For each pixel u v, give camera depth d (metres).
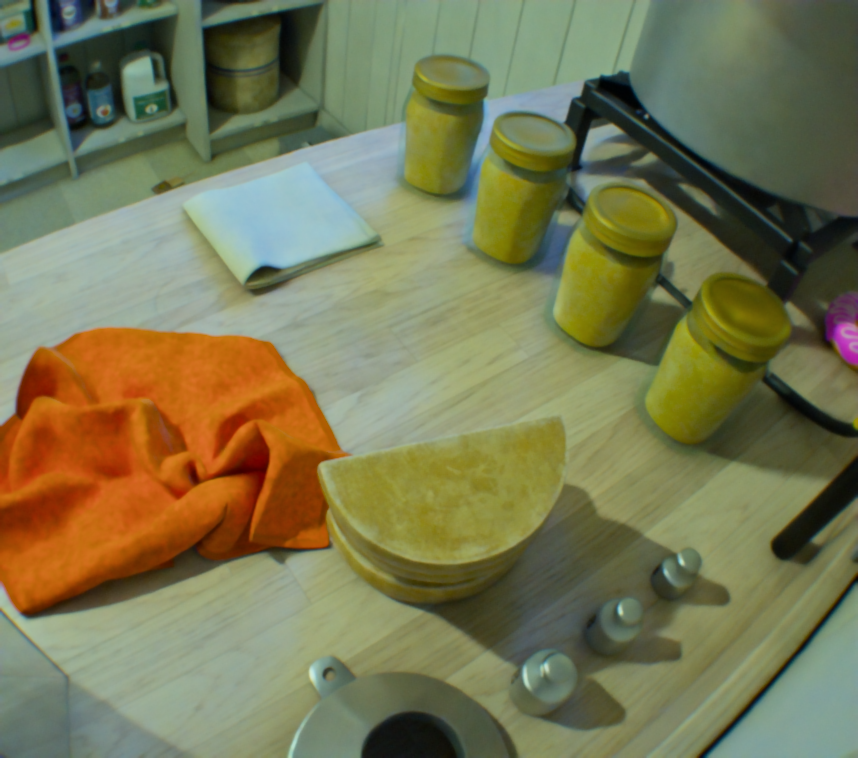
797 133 0.517
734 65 0.517
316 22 2.094
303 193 0.660
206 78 2.356
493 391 0.544
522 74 1.489
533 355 0.573
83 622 0.389
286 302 0.577
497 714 0.389
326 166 0.706
